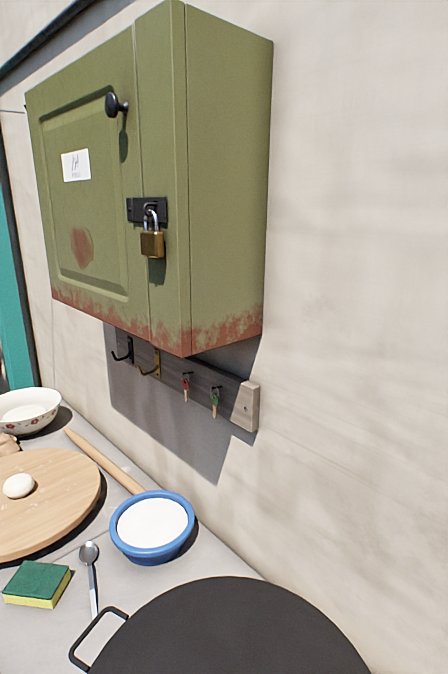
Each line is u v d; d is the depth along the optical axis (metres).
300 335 0.600
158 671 0.505
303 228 0.554
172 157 0.467
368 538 0.588
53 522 0.861
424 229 0.437
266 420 0.698
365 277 0.501
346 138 0.479
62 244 0.776
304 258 0.564
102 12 0.796
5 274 1.498
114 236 0.613
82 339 1.261
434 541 0.510
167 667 0.508
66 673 0.631
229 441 0.794
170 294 0.532
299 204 0.550
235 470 0.800
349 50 0.454
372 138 0.457
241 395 0.702
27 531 0.836
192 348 0.558
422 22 0.396
